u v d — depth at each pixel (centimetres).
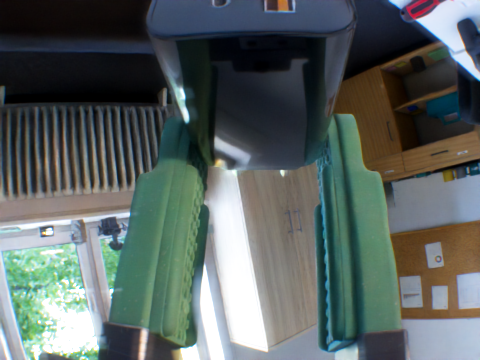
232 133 8.4
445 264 230.8
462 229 218.9
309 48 5.5
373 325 6.7
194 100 7.1
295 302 222.9
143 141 214.5
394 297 7.0
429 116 212.2
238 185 212.3
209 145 9.0
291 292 222.4
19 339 163.6
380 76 225.3
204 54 5.7
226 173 220.9
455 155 186.6
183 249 8.5
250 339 214.5
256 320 207.8
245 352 240.7
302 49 5.5
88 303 201.2
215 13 5.5
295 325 219.2
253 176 221.0
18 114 160.9
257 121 7.8
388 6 155.8
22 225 156.7
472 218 212.8
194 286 10.0
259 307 204.8
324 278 9.8
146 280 7.8
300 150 9.1
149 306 7.4
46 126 171.4
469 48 42.6
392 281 7.3
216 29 5.3
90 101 204.7
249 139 8.6
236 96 6.9
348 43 5.6
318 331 9.1
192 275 10.1
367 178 8.9
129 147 203.0
